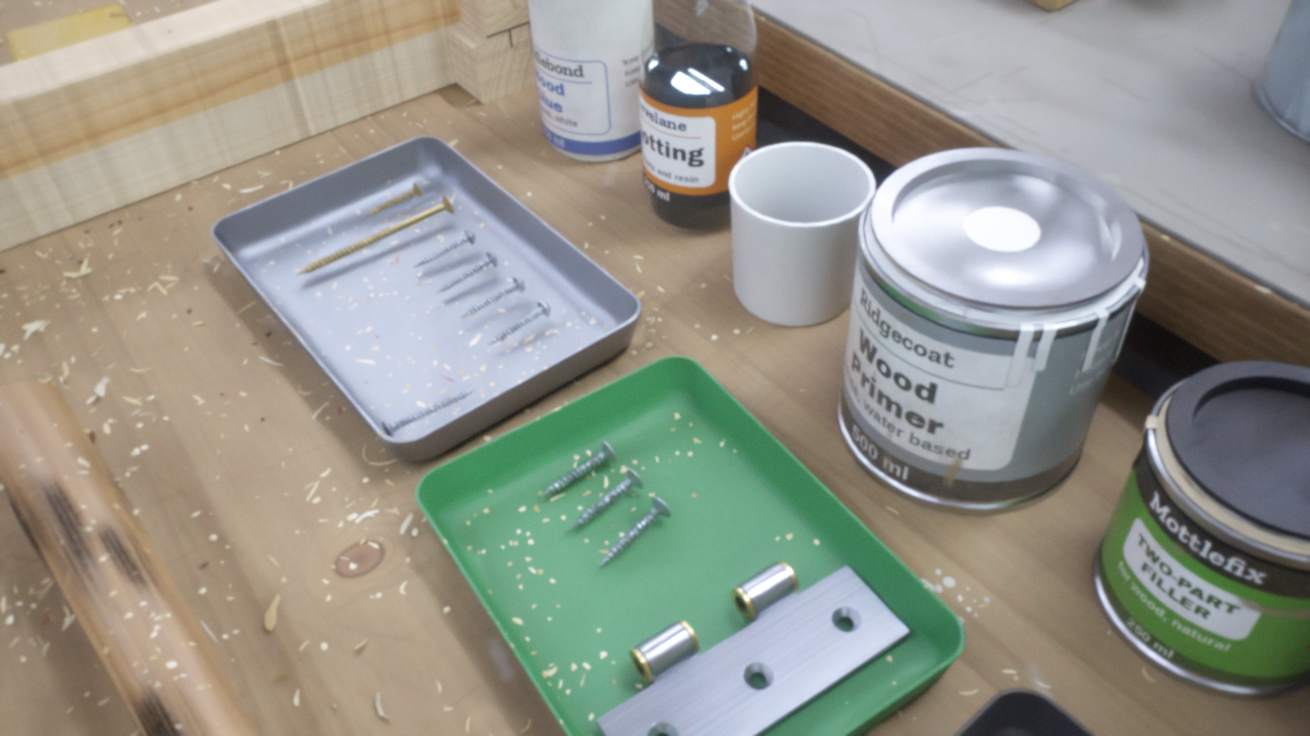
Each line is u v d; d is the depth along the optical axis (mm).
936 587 372
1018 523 391
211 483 419
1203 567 313
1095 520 390
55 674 363
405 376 455
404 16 585
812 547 384
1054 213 367
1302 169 418
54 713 353
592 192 546
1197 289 395
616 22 513
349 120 599
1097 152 431
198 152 558
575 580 379
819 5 529
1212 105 452
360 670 359
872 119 495
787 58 525
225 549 396
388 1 575
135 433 439
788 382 446
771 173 476
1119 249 346
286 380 458
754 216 435
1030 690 321
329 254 516
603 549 388
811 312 463
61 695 357
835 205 481
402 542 395
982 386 351
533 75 619
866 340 376
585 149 558
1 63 663
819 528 385
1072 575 374
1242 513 297
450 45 609
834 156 467
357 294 494
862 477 408
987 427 363
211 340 478
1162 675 347
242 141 569
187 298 499
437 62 612
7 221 521
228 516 407
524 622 368
